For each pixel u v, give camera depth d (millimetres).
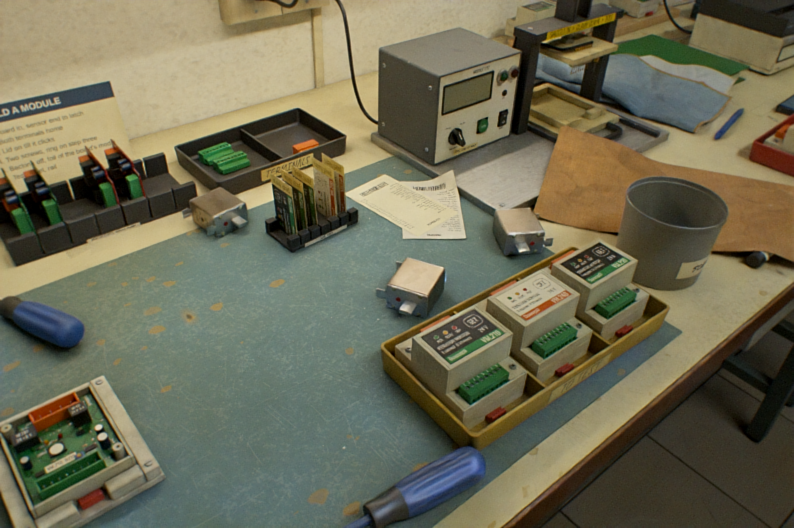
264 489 498
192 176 862
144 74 909
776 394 1555
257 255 728
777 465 1604
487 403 538
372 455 525
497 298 587
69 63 840
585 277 615
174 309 654
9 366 588
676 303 688
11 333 621
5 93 809
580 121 959
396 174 878
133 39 876
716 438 1663
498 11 1300
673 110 1044
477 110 877
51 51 820
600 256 642
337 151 909
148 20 877
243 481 503
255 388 576
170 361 599
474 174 861
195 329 633
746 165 932
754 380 1592
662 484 1552
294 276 701
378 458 523
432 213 804
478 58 848
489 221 796
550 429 551
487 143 925
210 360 601
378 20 1122
